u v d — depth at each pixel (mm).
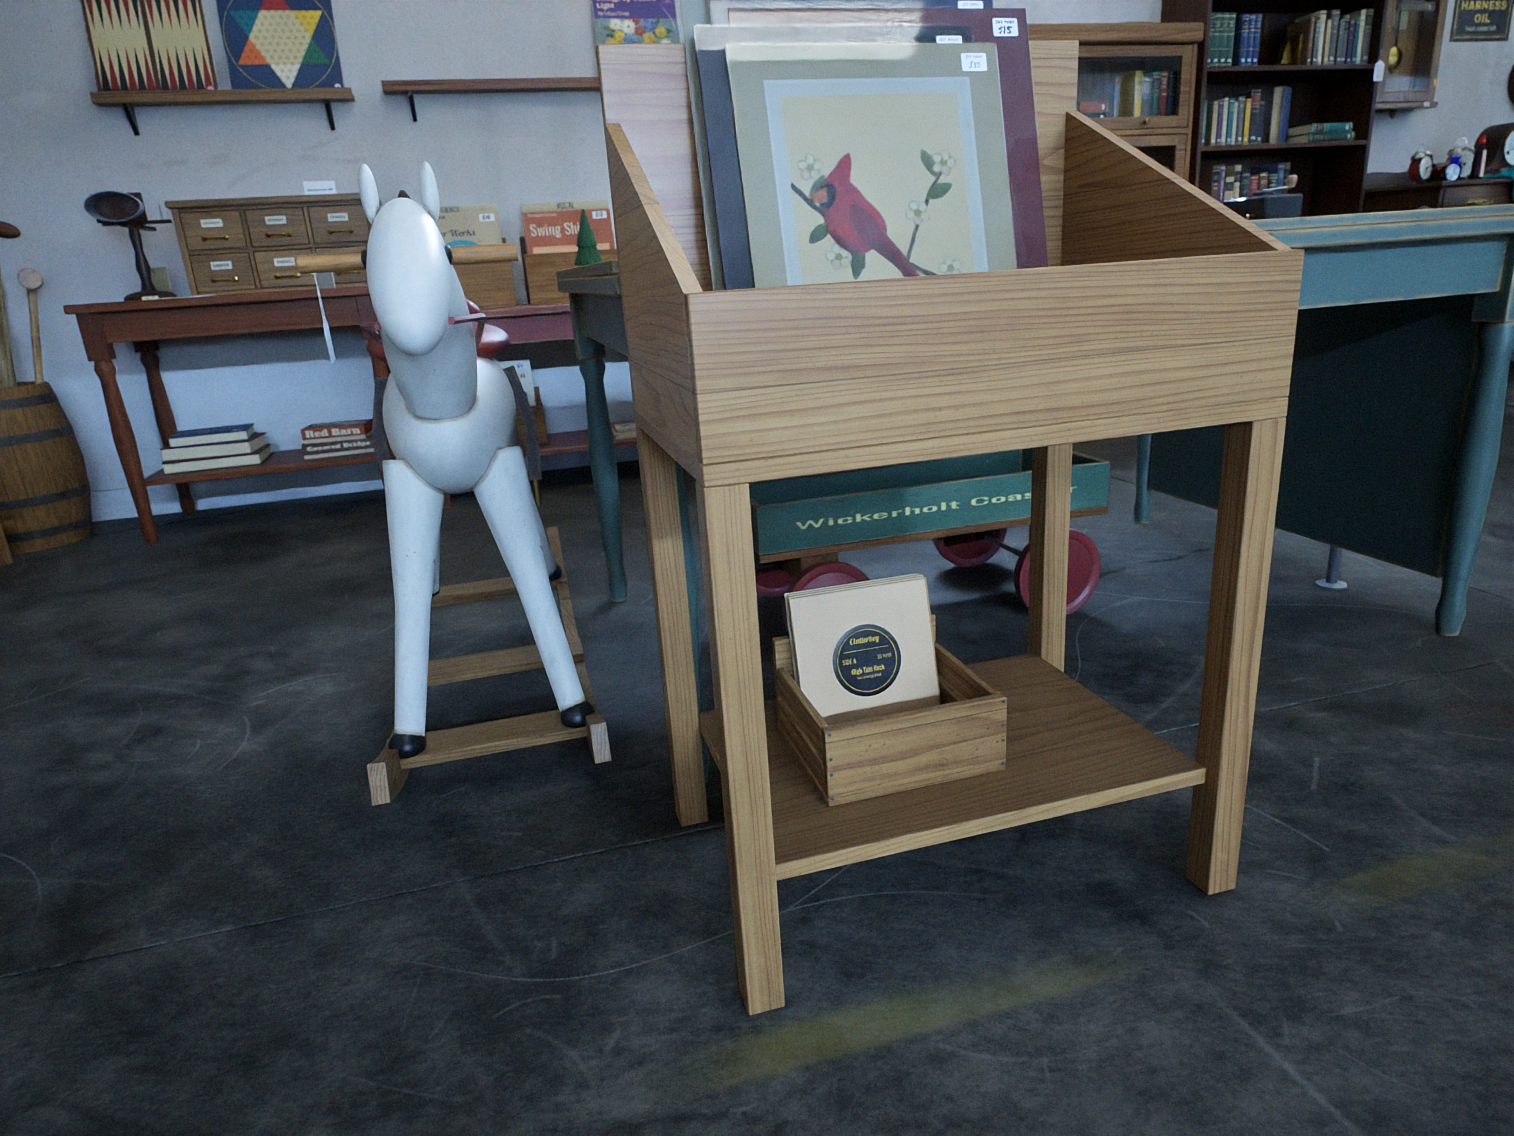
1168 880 1139
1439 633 1771
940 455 852
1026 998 974
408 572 1396
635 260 987
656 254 862
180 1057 971
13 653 2168
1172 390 899
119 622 2334
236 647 2112
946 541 2291
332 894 1219
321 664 1982
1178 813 1271
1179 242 1033
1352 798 1279
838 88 1067
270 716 1751
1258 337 908
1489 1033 896
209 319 2971
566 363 3776
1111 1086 866
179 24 3114
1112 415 889
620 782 1442
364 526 3132
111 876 1289
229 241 3064
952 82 1101
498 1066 933
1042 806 1027
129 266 3289
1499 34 4503
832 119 1068
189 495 3479
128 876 1286
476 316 1203
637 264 978
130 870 1300
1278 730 1466
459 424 1331
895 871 1190
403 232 1073
